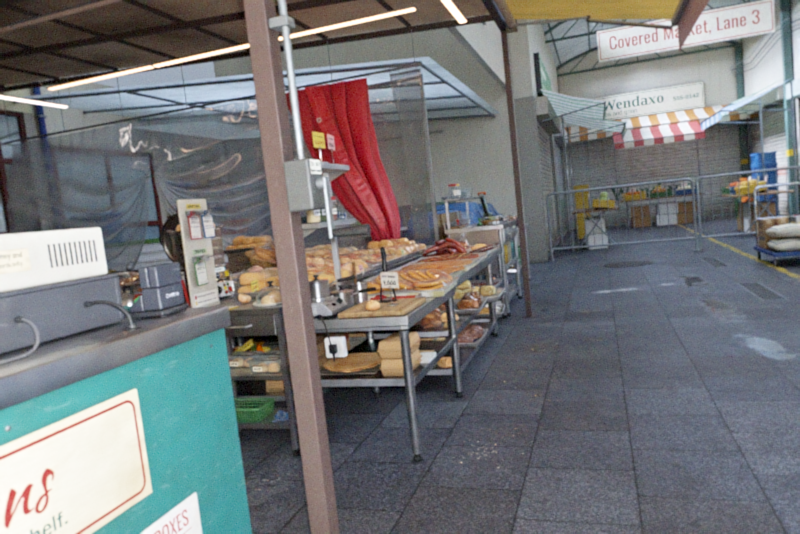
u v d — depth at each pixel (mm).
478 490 2267
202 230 2973
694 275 6761
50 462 932
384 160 10323
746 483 2105
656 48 9893
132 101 7580
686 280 6484
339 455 2744
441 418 3080
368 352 3162
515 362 3979
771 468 2192
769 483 2089
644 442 2530
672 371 3434
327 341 2593
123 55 6047
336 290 2924
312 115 5689
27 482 893
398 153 10231
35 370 904
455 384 3381
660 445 2485
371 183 5572
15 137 7416
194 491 1251
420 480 2403
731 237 10428
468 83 9728
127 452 1080
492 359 4117
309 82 6635
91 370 1001
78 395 997
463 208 7934
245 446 2985
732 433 2525
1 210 7631
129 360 1082
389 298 2922
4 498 858
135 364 1122
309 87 5677
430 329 3583
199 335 1272
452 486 2322
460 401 3313
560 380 3492
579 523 1967
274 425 2810
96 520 1005
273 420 2858
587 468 2350
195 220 2875
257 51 1301
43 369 917
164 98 7207
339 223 2796
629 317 4965
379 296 2998
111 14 4797
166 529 1161
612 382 3355
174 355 1224
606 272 7771
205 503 1281
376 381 2640
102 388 1045
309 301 1378
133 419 1099
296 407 1377
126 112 8525
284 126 1327
